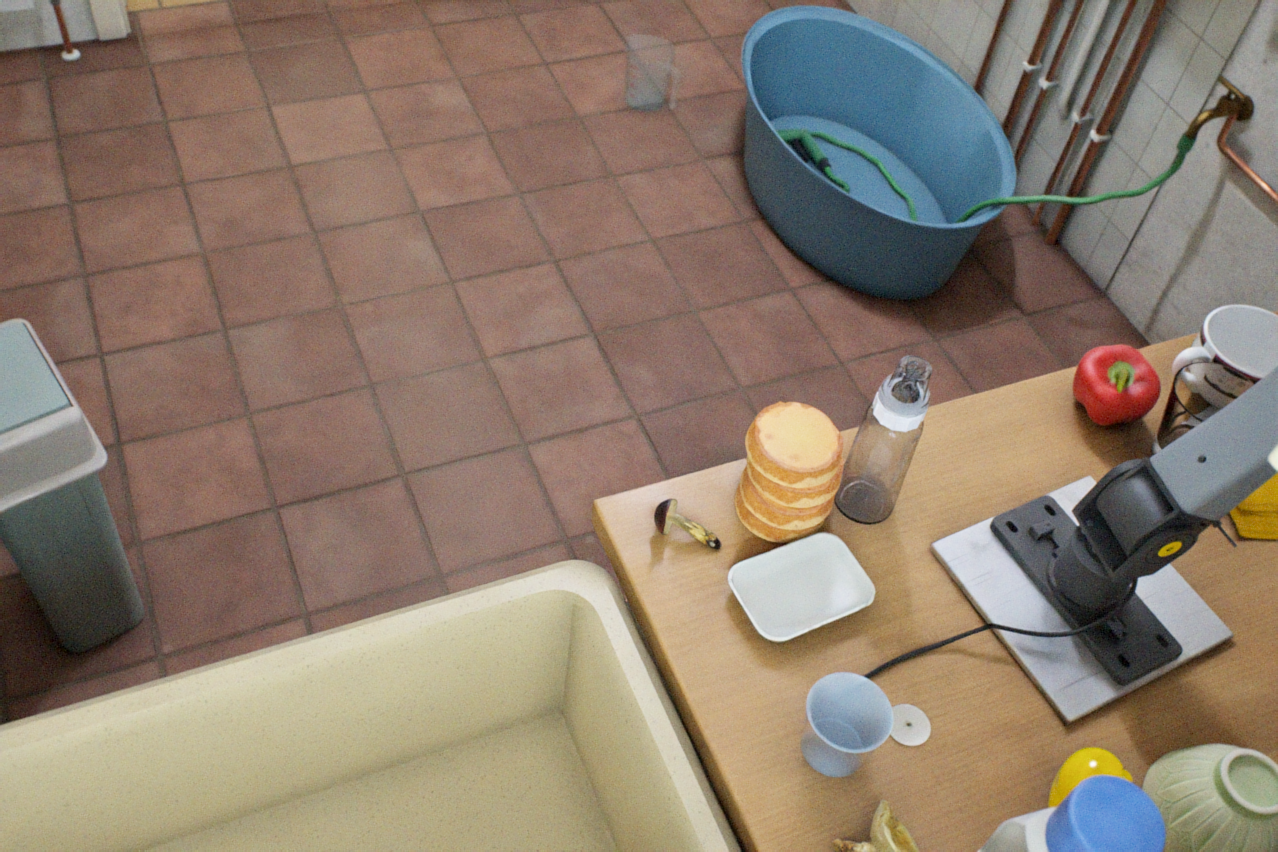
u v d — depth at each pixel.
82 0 2.932
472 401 2.394
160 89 2.910
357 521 2.189
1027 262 2.830
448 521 2.209
